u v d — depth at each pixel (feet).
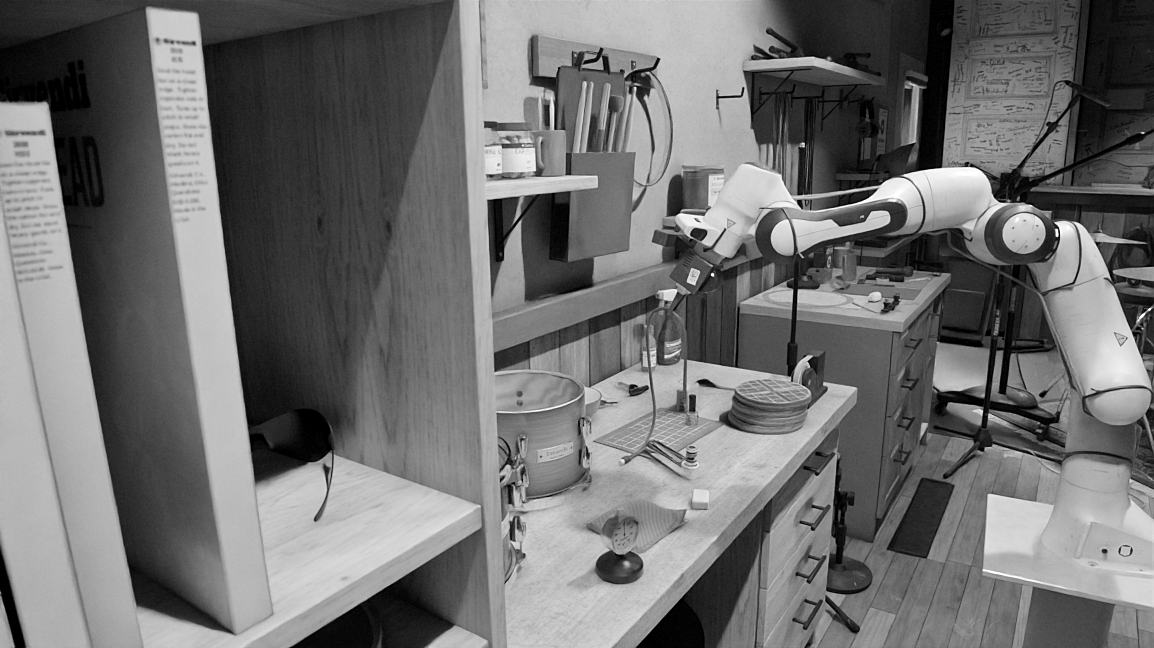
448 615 2.338
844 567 8.237
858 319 8.546
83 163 1.527
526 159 4.846
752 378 6.758
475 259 1.978
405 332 2.177
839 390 6.424
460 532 2.080
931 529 9.211
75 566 1.351
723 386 6.538
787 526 5.667
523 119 5.502
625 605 3.486
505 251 5.514
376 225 2.155
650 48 6.898
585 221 5.774
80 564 1.358
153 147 1.347
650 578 3.702
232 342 1.484
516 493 3.663
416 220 2.056
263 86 2.330
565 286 6.213
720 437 5.460
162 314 1.453
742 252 8.932
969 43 17.366
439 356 2.114
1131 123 15.879
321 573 1.801
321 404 2.495
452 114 1.904
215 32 2.194
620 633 3.284
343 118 2.144
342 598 1.748
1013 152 17.336
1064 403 12.540
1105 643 4.436
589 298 6.244
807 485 5.997
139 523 1.740
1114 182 16.278
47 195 1.245
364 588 1.803
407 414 2.248
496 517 2.187
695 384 6.047
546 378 5.047
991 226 4.041
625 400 6.283
